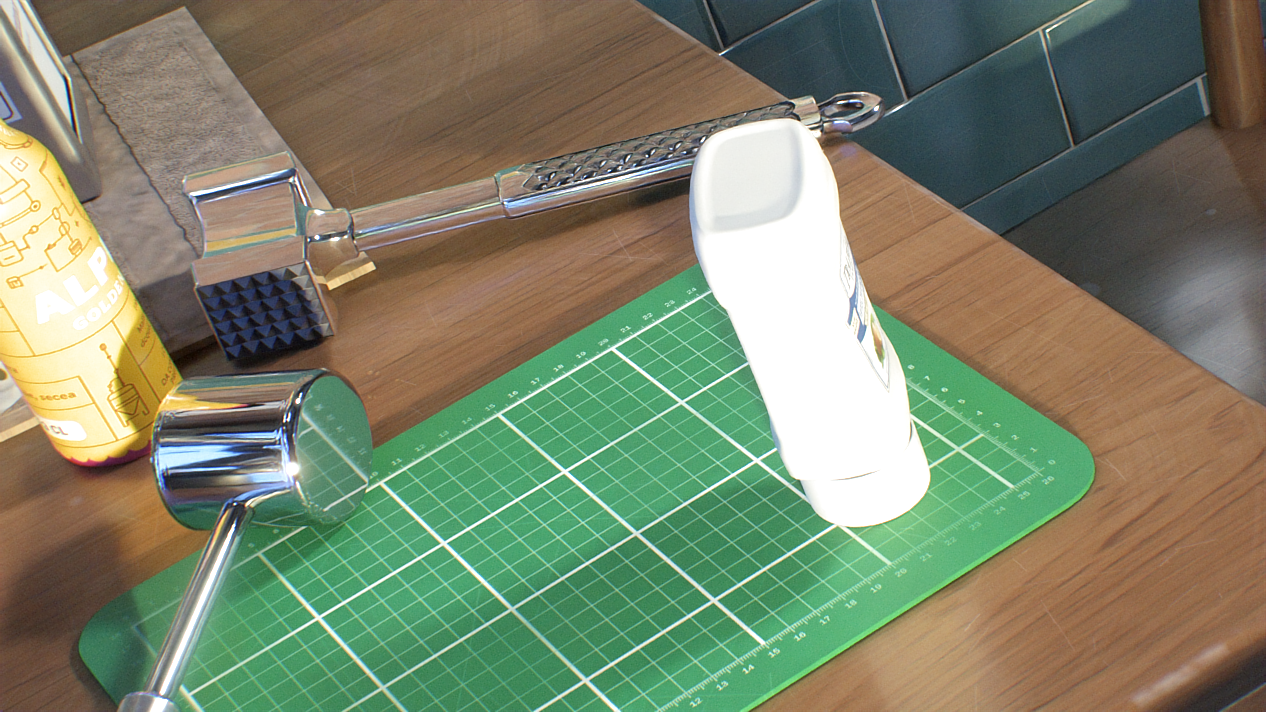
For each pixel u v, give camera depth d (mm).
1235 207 1504
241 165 1146
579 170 1133
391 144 1231
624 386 1041
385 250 1164
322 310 1112
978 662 883
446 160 1208
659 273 1098
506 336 1091
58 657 1006
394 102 1260
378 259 1159
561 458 1016
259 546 1022
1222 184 1523
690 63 1220
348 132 1249
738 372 1029
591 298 1097
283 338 1117
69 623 1020
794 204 855
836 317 872
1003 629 891
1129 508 921
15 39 1198
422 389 1078
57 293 1039
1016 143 1822
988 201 1833
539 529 987
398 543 1002
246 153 1249
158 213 1227
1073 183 1863
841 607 915
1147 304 1457
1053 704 860
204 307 1100
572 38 1264
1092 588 896
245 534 1029
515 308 1105
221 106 1289
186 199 1140
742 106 1180
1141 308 1456
